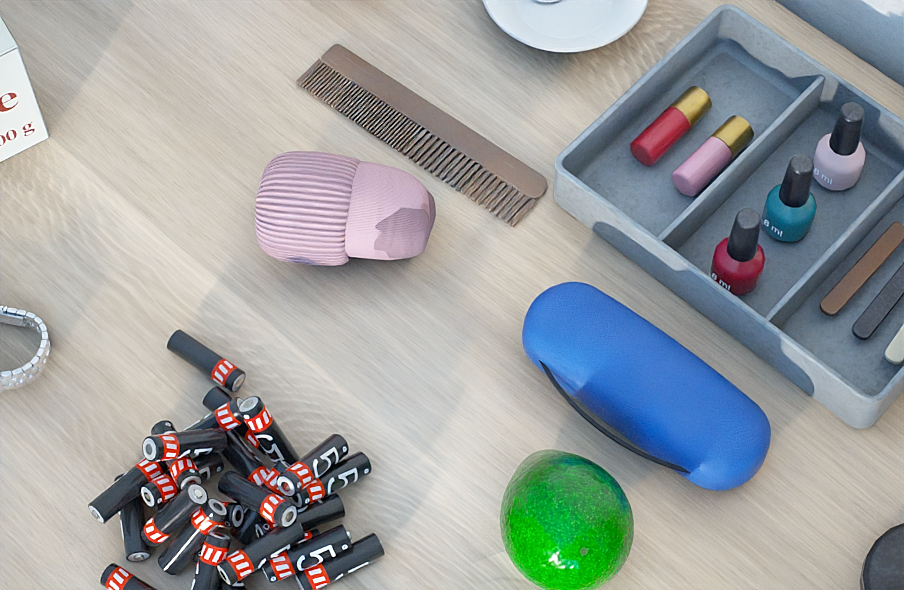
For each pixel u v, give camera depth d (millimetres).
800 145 1122
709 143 1101
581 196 1072
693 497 1008
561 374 1017
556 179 1082
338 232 1041
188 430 1012
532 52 1165
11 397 1048
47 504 1013
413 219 1044
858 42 1179
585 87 1150
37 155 1133
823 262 1042
